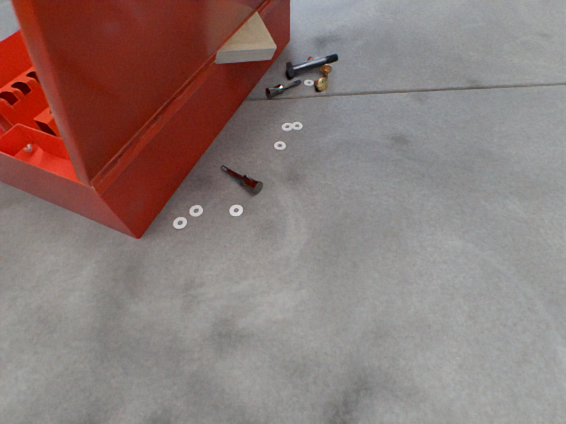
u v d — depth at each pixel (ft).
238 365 0.804
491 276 0.923
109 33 0.463
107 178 0.798
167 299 0.905
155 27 0.577
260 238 1.011
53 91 0.447
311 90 1.437
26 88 1.254
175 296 0.910
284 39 1.602
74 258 0.984
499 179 1.127
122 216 0.902
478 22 1.773
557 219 1.028
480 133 1.261
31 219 1.071
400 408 0.744
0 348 0.836
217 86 1.153
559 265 0.937
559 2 1.922
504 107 1.350
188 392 0.772
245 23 1.140
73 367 0.808
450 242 0.989
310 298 0.899
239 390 0.773
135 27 0.517
